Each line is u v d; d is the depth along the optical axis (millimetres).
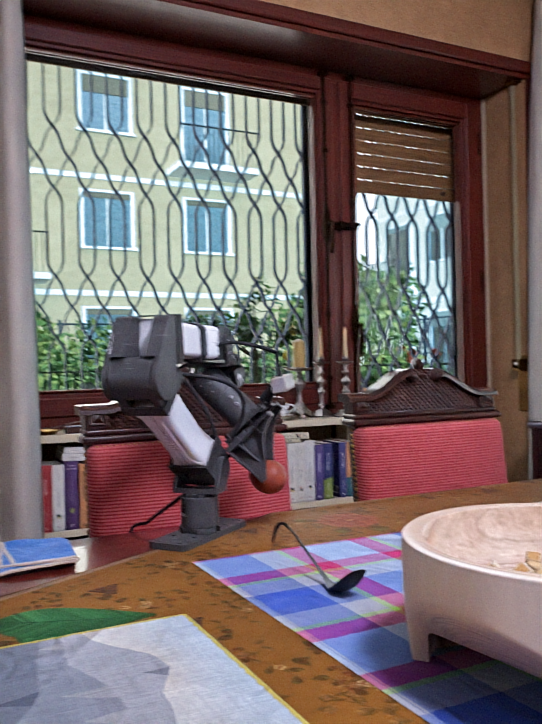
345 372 2729
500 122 3127
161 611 833
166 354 1001
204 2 2349
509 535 764
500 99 3125
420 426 1725
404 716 573
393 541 1132
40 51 2389
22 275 1996
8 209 1977
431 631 650
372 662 676
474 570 541
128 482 1394
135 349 1041
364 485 1643
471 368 3170
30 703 608
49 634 769
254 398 1581
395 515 1329
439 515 733
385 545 1108
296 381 2698
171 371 1015
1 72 1982
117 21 2425
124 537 1211
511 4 2976
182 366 1304
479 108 3221
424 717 569
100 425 1421
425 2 2777
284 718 572
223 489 1193
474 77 2973
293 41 2605
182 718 576
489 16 2922
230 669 667
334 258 2857
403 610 816
